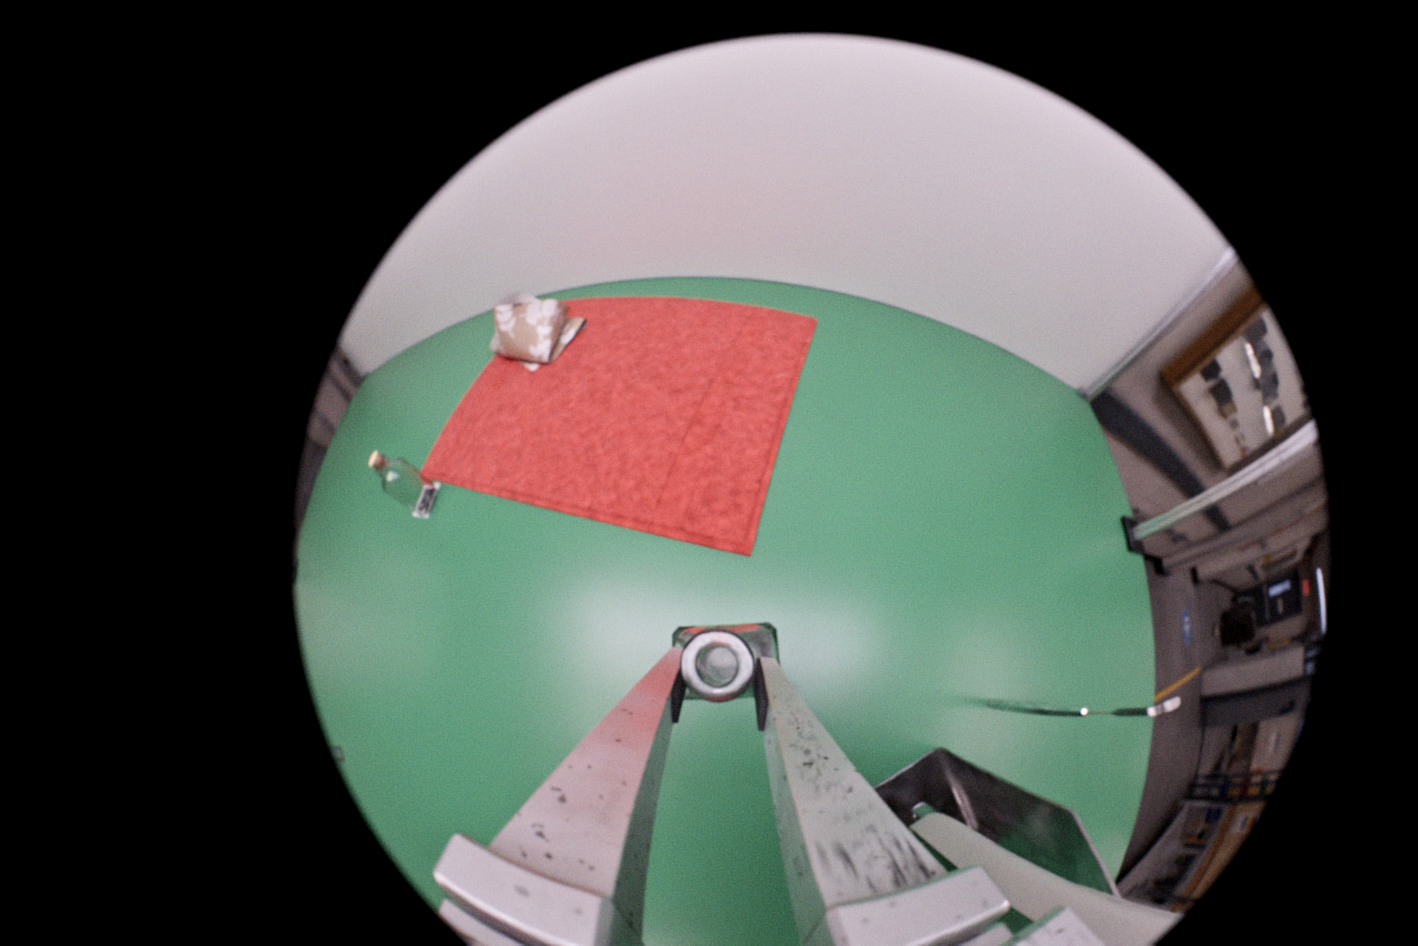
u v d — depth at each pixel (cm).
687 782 18.1
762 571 23.9
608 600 20.9
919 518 27.9
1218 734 163.6
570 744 16.9
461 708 14.6
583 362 26.1
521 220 14.8
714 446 25.7
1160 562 171.9
